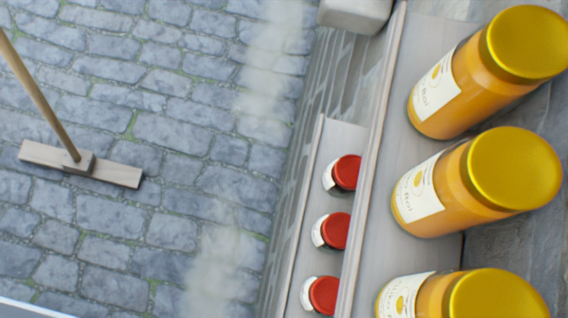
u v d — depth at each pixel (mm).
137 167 1857
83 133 1887
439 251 493
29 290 1741
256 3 2039
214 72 1961
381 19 961
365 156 522
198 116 1913
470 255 484
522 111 465
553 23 403
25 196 1820
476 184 370
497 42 399
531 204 367
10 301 1502
